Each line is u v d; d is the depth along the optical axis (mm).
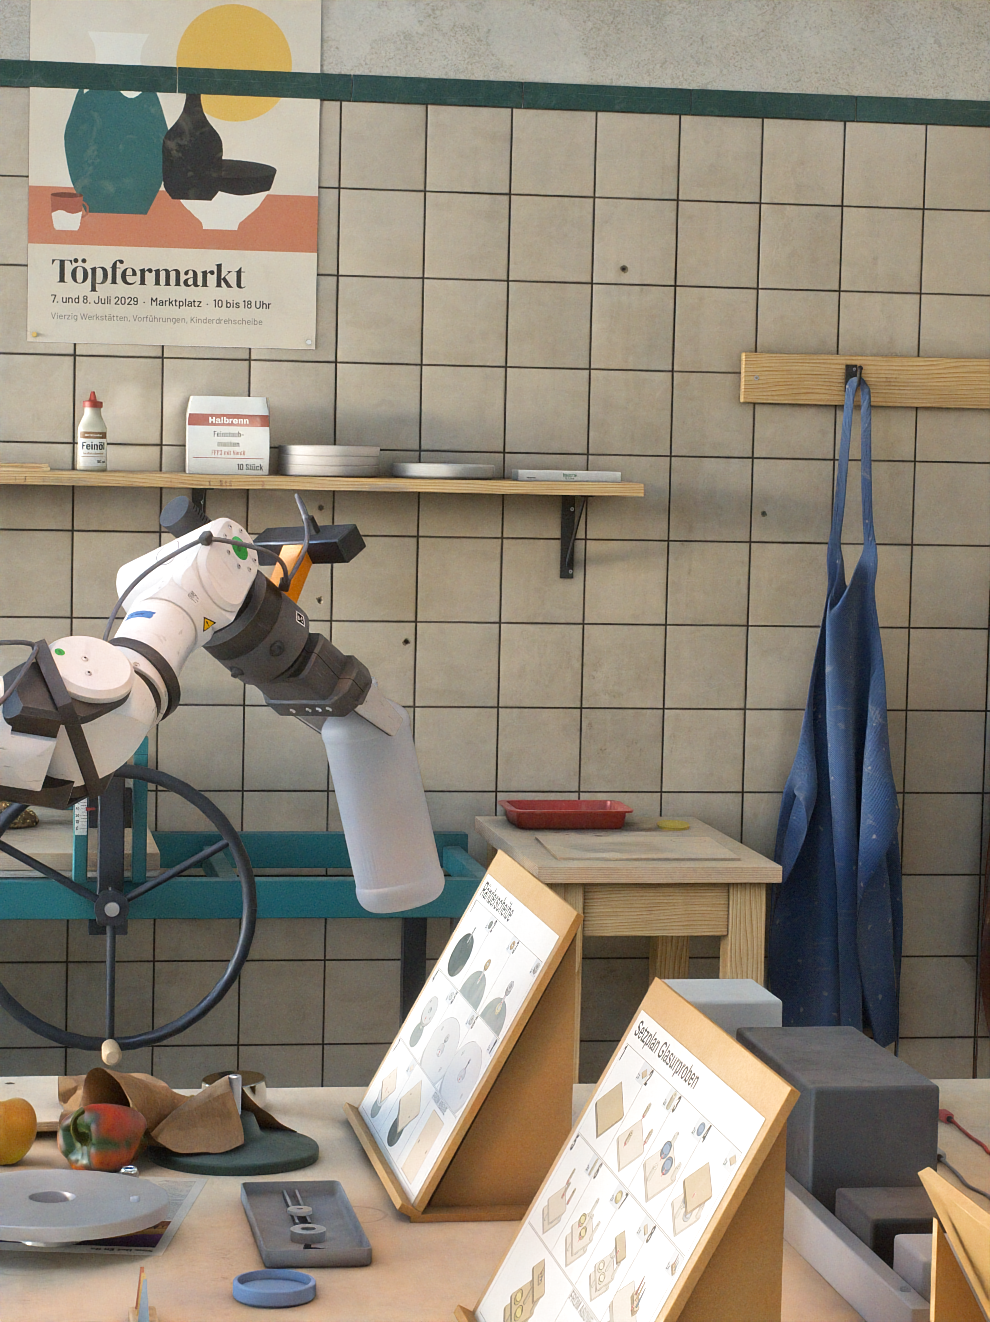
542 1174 3102
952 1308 2009
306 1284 2800
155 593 2749
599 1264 2459
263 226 5458
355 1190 3176
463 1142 3086
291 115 5451
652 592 5631
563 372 5571
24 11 5361
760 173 5604
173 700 2682
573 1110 3567
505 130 5518
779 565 5667
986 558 5732
